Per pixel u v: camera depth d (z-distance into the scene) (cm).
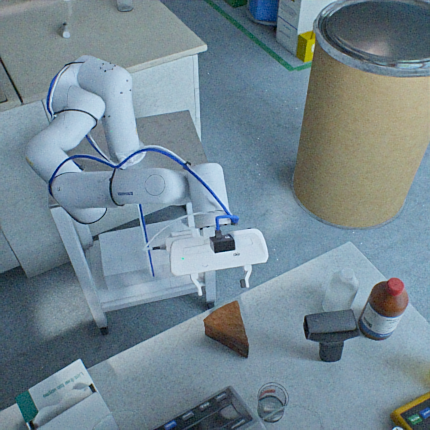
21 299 213.3
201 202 99.9
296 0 316.1
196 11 384.6
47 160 116.5
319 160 217.6
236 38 357.1
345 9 198.6
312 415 93.1
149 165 151.1
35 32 188.9
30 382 188.9
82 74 133.0
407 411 90.2
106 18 195.8
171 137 159.9
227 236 95.6
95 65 132.0
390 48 178.8
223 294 214.2
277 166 267.5
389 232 236.5
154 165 151.1
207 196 99.6
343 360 100.3
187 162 102.8
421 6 200.5
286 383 97.3
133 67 173.2
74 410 86.8
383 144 196.4
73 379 90.5
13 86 165.3
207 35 360.2
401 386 96.7
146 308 209.9
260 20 359.5
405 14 195.5
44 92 163.0
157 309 209.6
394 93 178.0
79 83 135.3
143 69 176.1
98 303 183.5
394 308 93.4
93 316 189.3
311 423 92.2
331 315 89.4
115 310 209.4
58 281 219.3
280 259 226.4
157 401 95.1
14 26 192.1
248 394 95.9
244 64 334.3
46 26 191.9
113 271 184.4
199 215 100.1
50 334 202.2
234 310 100.9
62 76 132.2
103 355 196.0
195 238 100.1
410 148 201.2
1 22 194.2
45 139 119.8
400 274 220.5
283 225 239.9
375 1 202.9
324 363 99.9
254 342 103.1
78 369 91.7
